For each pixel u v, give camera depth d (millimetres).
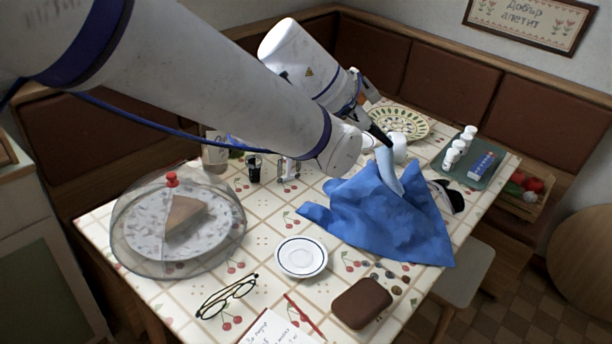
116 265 797
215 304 710
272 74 471
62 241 1034
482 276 1238
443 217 997
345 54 1981
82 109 1162
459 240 939
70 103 1125
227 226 822
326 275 826
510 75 1519
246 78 412
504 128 1621
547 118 1494
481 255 1307
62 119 1129
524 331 1599
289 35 705
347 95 791
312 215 931
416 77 1781
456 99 1703
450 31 1663
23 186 884
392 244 888
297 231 915
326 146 617
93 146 1248
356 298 754
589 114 1393
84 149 1228
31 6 220
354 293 762
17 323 1039
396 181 960
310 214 934
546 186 1578
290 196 1007
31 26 227
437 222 975
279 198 997
